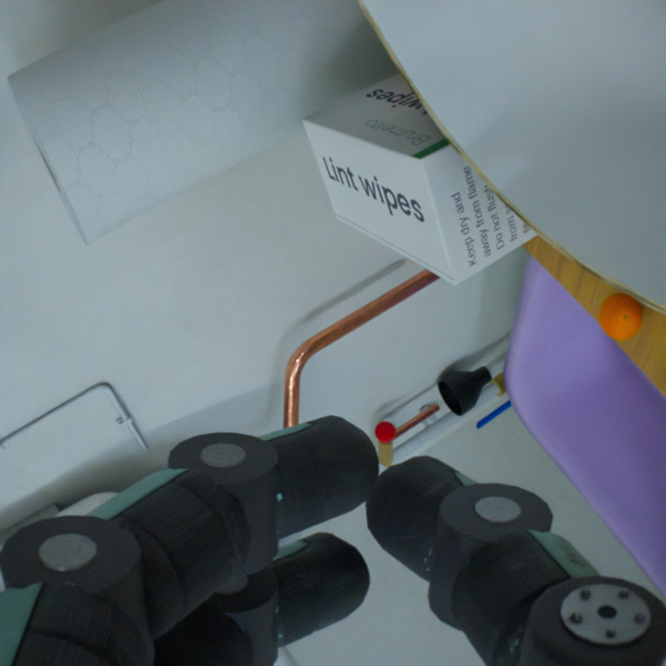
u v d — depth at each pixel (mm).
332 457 152
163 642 133
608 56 290
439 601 151
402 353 1086
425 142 318
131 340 743
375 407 1164
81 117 374
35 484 818
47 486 834
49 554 109
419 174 310
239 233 723
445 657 1200
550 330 980
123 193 400
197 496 132
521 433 1425
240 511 134
